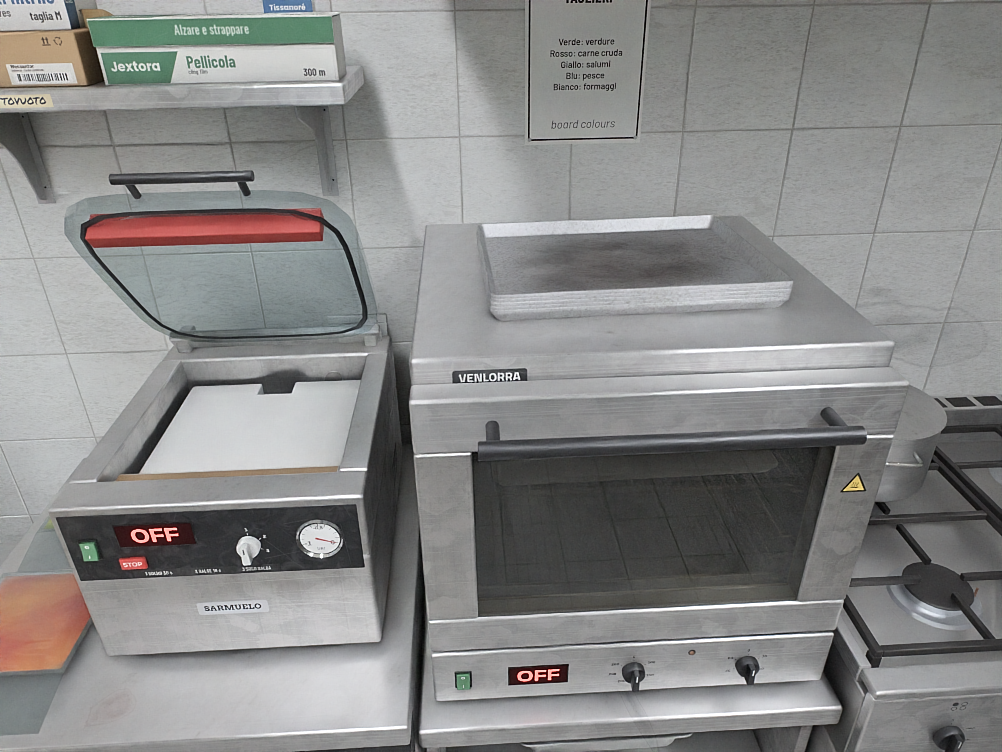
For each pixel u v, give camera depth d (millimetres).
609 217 1373
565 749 1332
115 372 1474
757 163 1338
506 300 910
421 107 1258
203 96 1008
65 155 1265
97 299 1396
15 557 1283
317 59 1018
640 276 1007
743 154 1329
